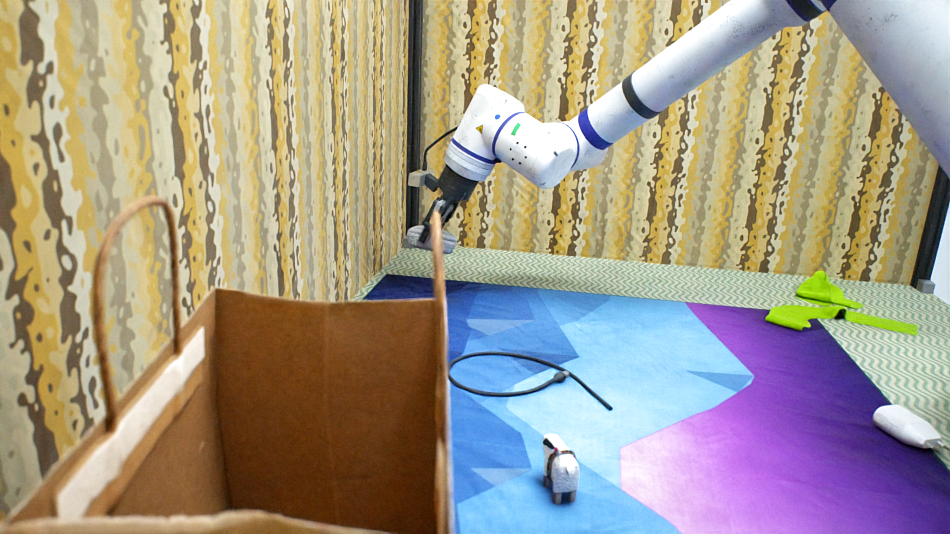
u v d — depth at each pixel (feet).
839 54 4.910
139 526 0.866
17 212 1.733
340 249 4.229
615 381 3.498
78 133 1.923
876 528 2.424
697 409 3.241
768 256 5.420
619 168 5.441
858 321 4.446
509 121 4.023
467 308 4.438
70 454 1.007
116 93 2.067
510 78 5.397
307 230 3.675
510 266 5.378
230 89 2.740
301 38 3.374
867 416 3.224
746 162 5.247
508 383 3.435
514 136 3.978
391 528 1.905
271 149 3.157
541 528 2.375
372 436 1.800
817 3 3.195
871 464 2.826
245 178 2.933
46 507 0.947
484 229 5.796
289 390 1.739
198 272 2.625
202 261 2.647
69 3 1.841
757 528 2.409
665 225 5.503
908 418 3.003
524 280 5.051
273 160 3.188
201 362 1.592
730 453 2.878
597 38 5.190
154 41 2.227
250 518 0.894
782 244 5.373
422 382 1.767
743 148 5.222
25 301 1.784
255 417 1.770
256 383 1.738
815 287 4.996
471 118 4.154
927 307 4.787
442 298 1.051
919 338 4.214
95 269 1.032
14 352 1.761
